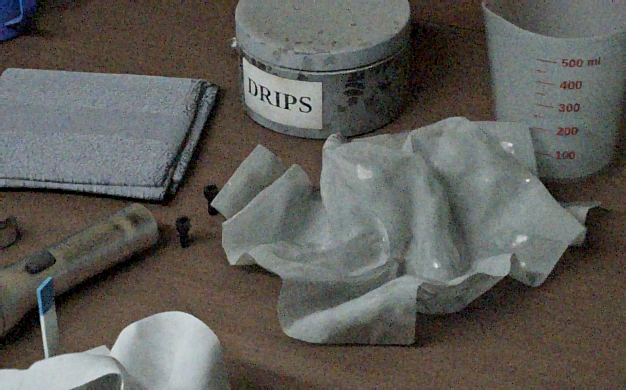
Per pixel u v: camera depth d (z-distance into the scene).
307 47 1.216
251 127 1.266
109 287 1.111
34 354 1.057
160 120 1.244
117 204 1.188
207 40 1.374
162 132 1.230
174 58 1.351
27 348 1.062
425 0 1.380
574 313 1.080
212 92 1.292
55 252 1.087
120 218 1.122
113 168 1.194
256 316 1.084
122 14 1.412
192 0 1.429
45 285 0.980
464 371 1.037
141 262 1.132
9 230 1.146
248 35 1.234
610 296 1.094
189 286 1.110
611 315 1.078
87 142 1.218
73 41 1.376
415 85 1.311
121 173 1.189
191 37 1.378
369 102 1.242
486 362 1.043
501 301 1.092
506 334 1.065
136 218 1.124
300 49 1.214
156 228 1.131
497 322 1.074
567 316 1.078
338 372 1.038
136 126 1.235
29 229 1.165
